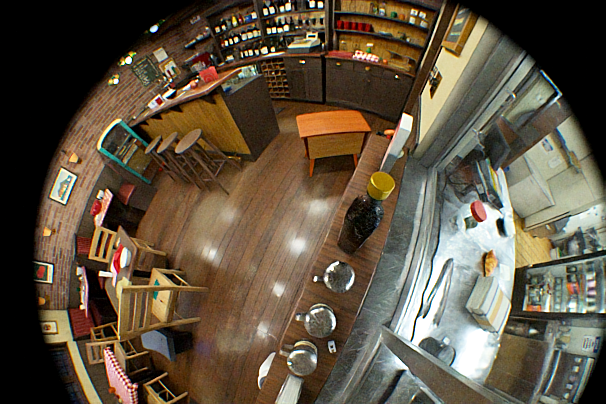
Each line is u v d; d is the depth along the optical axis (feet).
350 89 4.629
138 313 1.862
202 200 5.074
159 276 3.081
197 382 3.864
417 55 2.248
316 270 1.456
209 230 4.844
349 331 1.361
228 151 4.906
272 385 1.263
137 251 2.266
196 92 1.706
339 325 1.372
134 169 3.927
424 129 1.313
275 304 4.432
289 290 4.498
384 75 3.368
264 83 3.033
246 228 4.825
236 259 4.659
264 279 4.553
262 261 4.642
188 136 2.770
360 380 1.143
